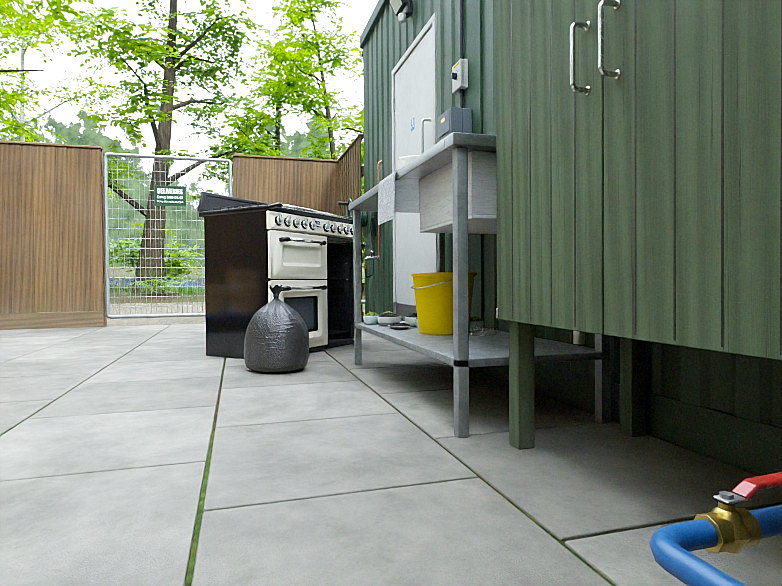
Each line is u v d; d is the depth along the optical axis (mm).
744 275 723
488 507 1030
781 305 674
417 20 3413
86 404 1928
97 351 3408
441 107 3006
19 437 1521
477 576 791
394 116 3909
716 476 1182
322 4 20185
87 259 5238
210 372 2585
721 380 1293
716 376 1306
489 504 1043
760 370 1184
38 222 5116
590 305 1039
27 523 976
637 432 1481
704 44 780
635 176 918
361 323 2741
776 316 681
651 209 884
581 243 1064
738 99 728
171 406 1887
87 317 5241
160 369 2685
